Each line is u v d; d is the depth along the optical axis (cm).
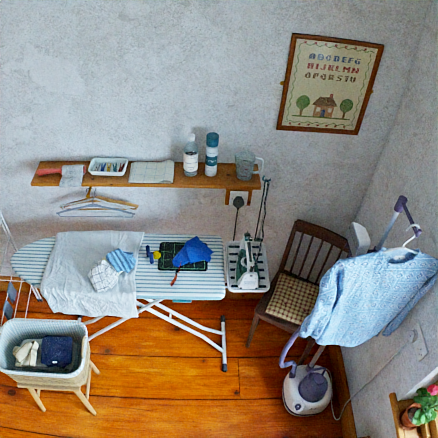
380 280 137.6
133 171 185.2
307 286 227.8
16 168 193.6
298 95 166.7
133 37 147.2
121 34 145.9
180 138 183.7
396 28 142.0
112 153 189.1
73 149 186.5
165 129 179.9
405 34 143.6
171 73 159.5
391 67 155.6
